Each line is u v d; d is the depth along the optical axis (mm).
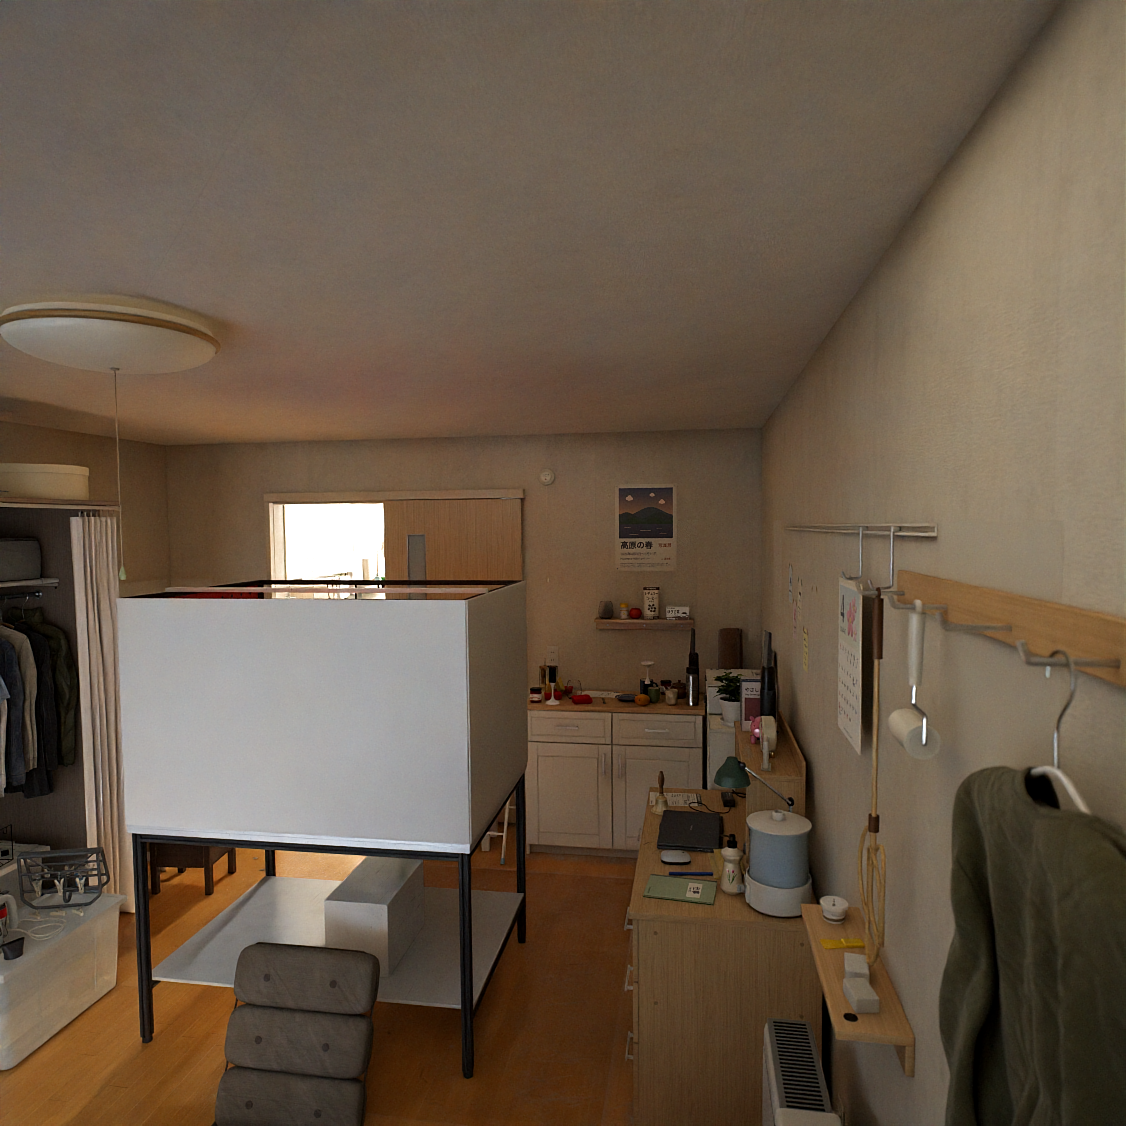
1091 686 769
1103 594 746
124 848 3714
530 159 1184
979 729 1071
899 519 1488
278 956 2442
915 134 1118
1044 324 871
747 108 1044
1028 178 911
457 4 830
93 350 1915
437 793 2548
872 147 1155
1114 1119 594
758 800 2562
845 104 1036
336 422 4105
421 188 1281
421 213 1383
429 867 4225
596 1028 2856
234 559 5093
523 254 1597
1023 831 737
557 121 1073
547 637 4771
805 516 2743
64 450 4303
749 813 2569
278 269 1674
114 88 981
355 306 1960
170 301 1900
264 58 922
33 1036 2789
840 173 1241
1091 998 606
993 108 1017
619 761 4223
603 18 855
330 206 1349
